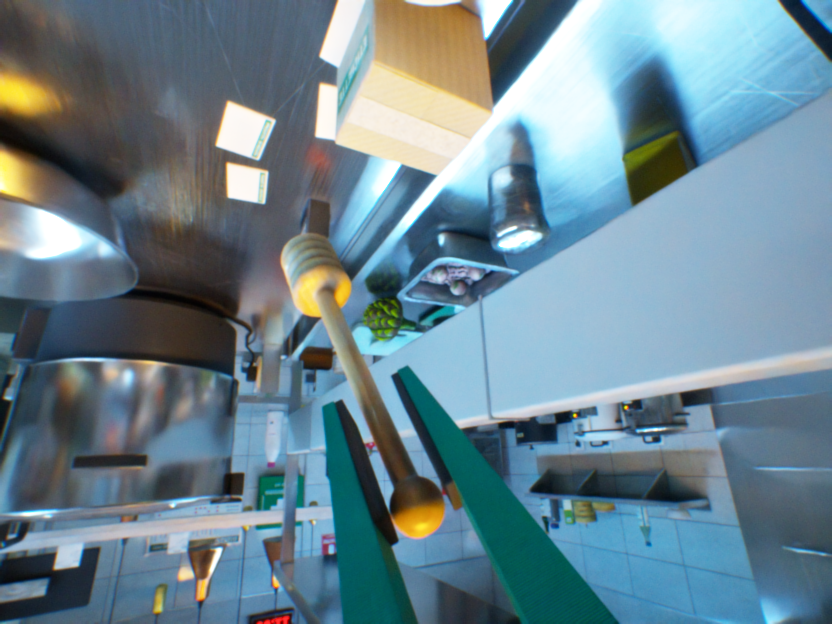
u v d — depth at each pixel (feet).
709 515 7.939
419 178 1.582
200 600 6.370
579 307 0.856
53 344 2.296
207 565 6.425
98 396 2.157
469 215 2.056
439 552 12.814
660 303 0.698
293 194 1.675
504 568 0.215
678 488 8.500
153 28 1.025
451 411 1.259
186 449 2.332
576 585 0.202
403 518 0.284
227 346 2.809
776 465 7.109
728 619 7.516
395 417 1.623
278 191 1.652
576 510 9.776
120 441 2.135
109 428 2.131
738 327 0.589
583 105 1.427
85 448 2.075
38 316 2.431
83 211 1.315
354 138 0.989
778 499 7.042
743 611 7.332
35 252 1.767
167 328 2.440
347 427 0.309
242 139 1.373
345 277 0.472
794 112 0.560
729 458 7.738
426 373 1.431
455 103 0.906
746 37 1.220
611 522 9.784
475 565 13.232
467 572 13.045
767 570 7.087
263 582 10.523
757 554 7.225
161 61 1.106
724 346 0.602
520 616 0.224
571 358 0.861
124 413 2.176
